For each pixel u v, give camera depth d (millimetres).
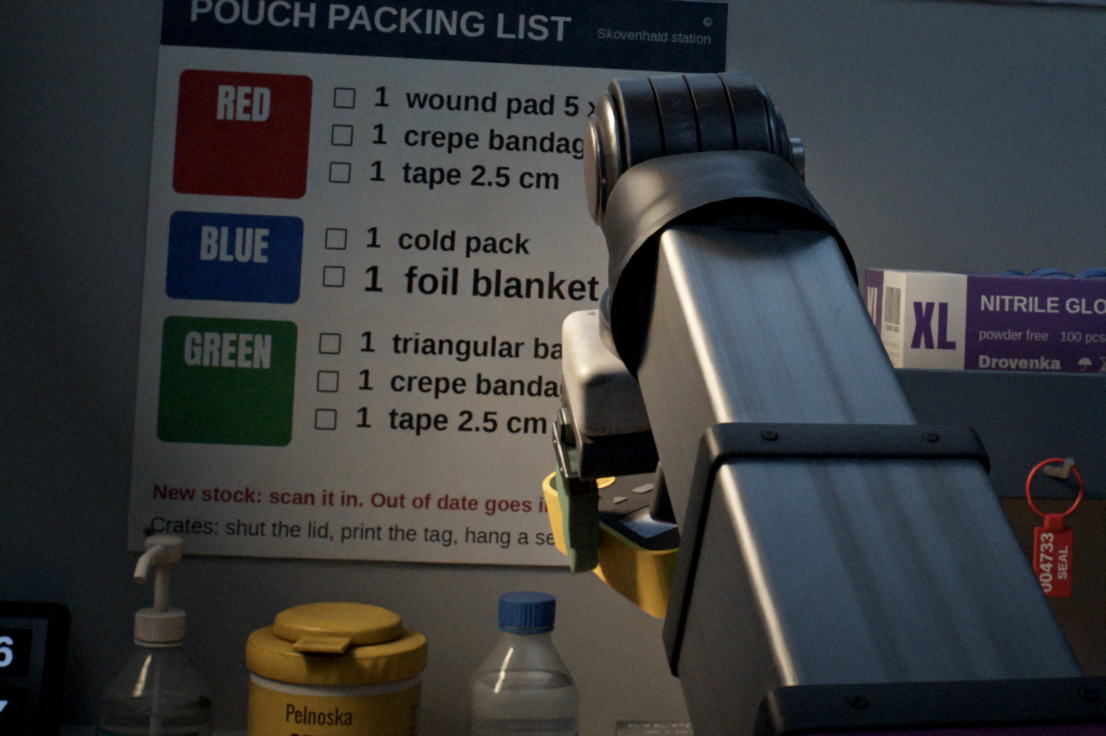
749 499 555
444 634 1368
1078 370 1281
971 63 1462
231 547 1352
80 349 1356
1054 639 523
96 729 1231
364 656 1209
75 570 1340
